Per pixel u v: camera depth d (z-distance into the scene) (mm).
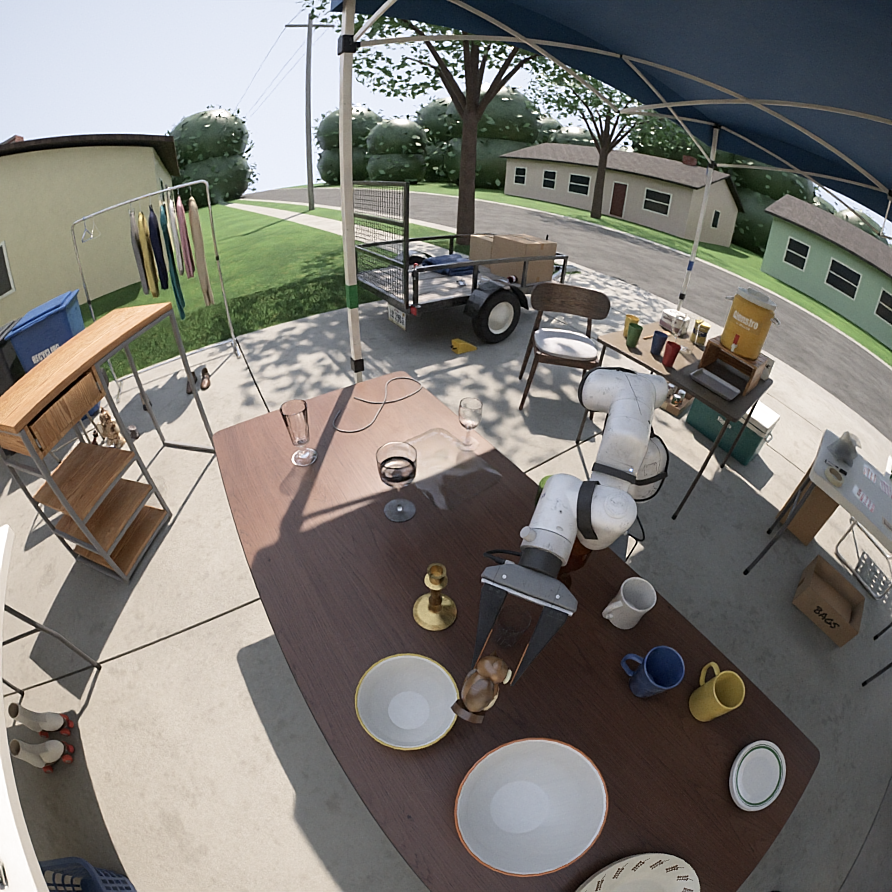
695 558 1727
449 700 581
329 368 3022
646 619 748
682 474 2214
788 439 2599
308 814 881
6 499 1697
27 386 1008
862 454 2519
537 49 982
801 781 374
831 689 1031
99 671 1096
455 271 3686
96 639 1203
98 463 1410
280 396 2702
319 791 953
